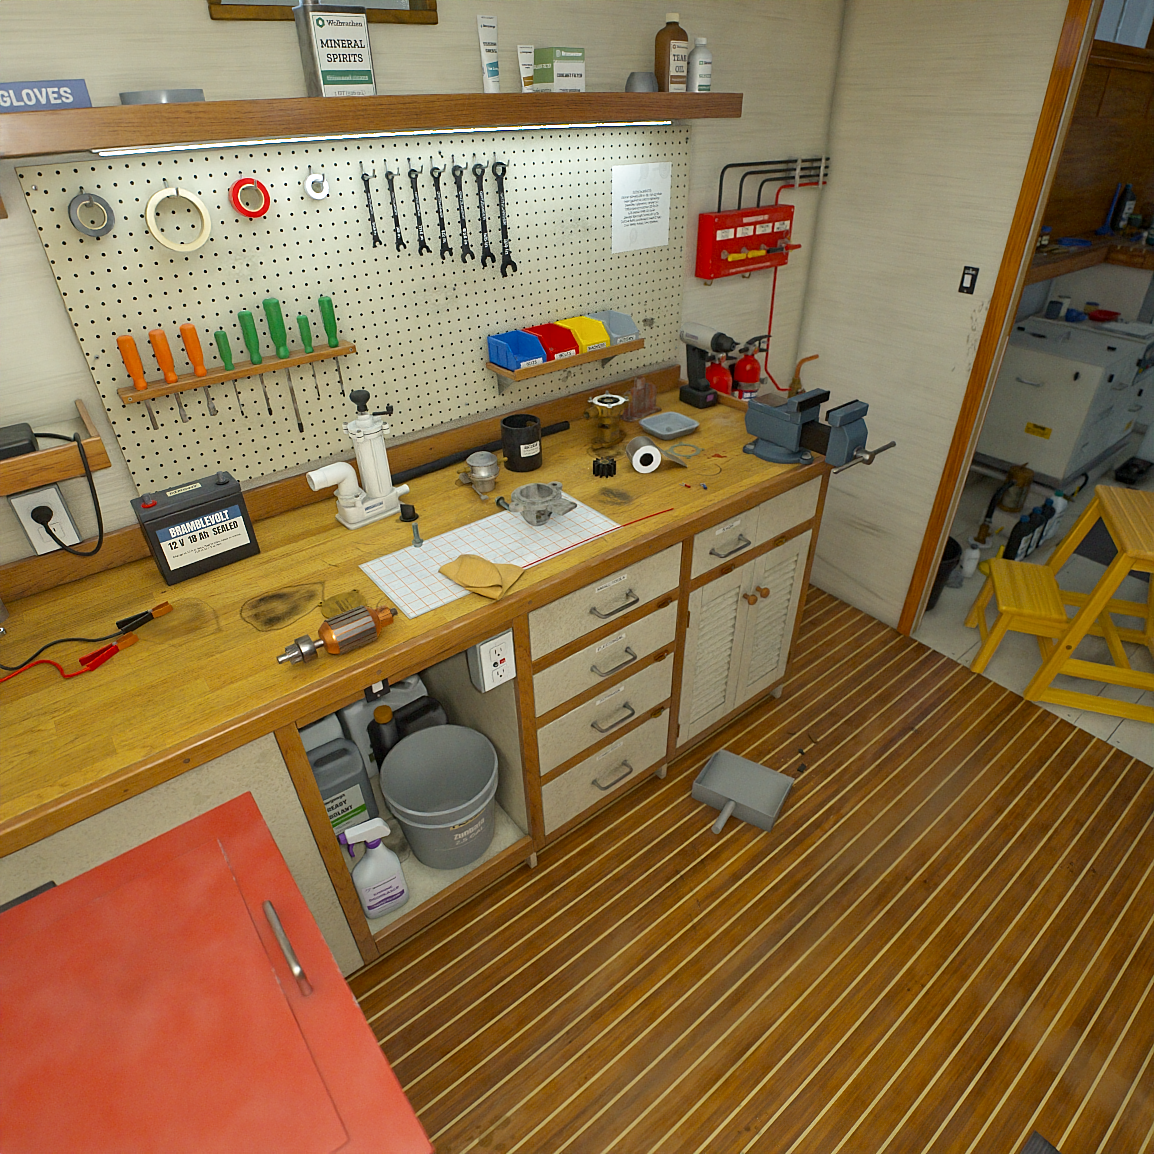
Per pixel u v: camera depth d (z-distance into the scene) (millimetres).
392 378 1566
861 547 2591
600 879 1784
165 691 1077
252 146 1226
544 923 1689
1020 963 1575
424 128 1273
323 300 1357
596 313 1829
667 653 1714
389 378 1562
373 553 1401
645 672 1703
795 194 2144
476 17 1360
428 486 1640
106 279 1159
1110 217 3537
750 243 2031
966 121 1814
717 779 2037
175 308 1243
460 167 1435
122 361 1227
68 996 696
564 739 1613
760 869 1798
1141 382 3278
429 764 1765
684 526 1486
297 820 1218
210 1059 650
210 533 1323
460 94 1238
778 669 2172
